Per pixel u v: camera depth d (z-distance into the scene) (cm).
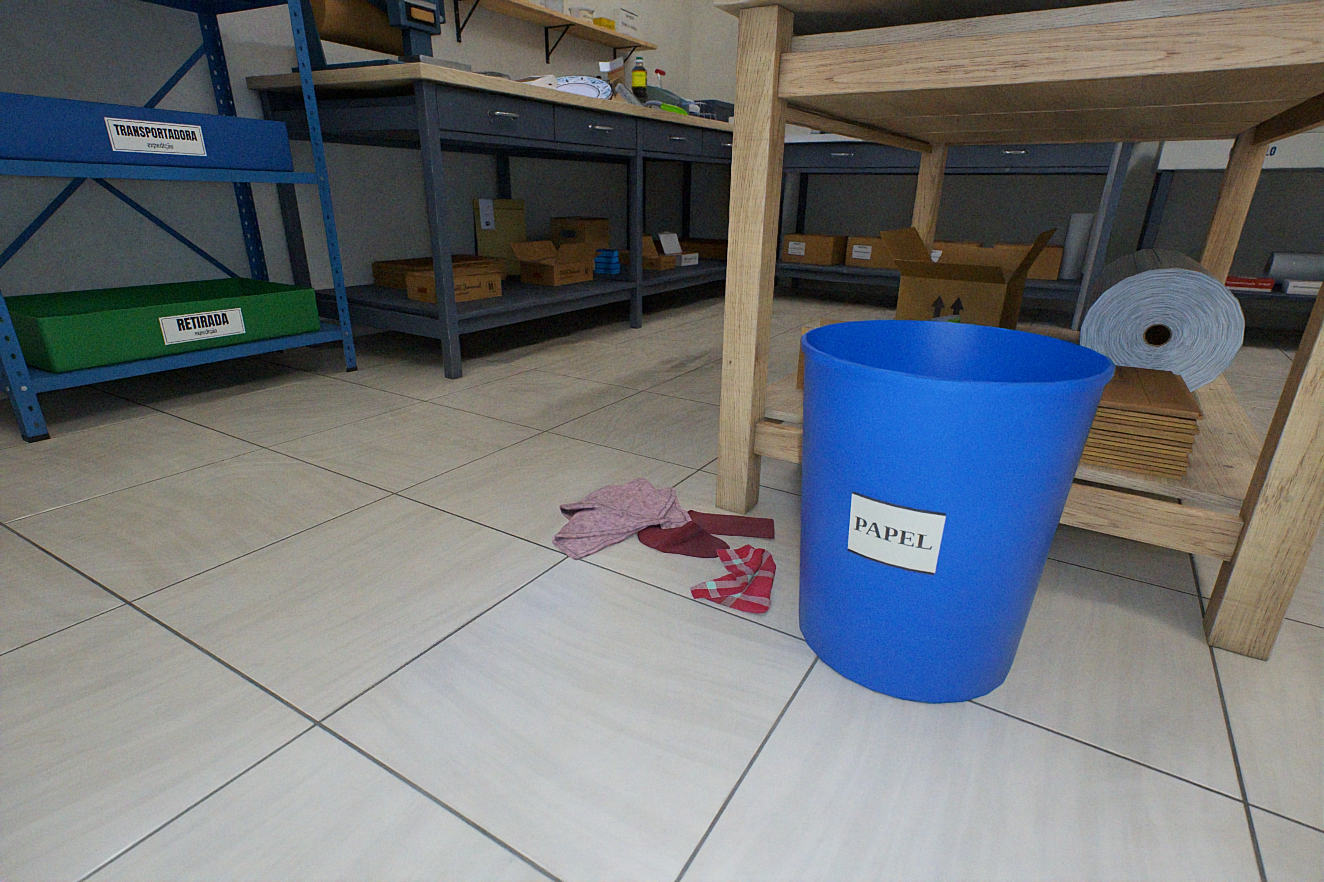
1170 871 64.5
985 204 372.7
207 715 80.0
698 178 455.1
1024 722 81.5
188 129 174.1
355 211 262.5
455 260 276.9
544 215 350.0
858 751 76.5
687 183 450.2
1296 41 77.0
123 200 200.8
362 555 114.1
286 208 235.1
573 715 80.7
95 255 198.9
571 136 240.9
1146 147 331.5
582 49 350.5
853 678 86.8
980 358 96.2
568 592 104.8
